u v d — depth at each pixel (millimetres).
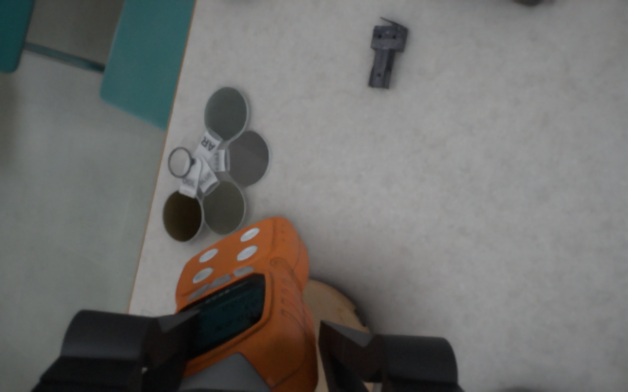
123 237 1505
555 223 281
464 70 306
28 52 792
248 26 382
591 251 272
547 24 284
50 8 1687
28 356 1713
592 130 273
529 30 289
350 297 339
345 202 342
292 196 362
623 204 266
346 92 343
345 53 344
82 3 1611
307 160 356
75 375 122
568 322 277
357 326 325
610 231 268
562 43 281
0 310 1793
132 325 137
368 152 335
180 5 779
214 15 398
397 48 319
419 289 317
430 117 315
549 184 283
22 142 1748
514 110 292
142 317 140
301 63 360
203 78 403
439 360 142
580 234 275
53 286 1656
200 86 404
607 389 268
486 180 299
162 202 421
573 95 278
